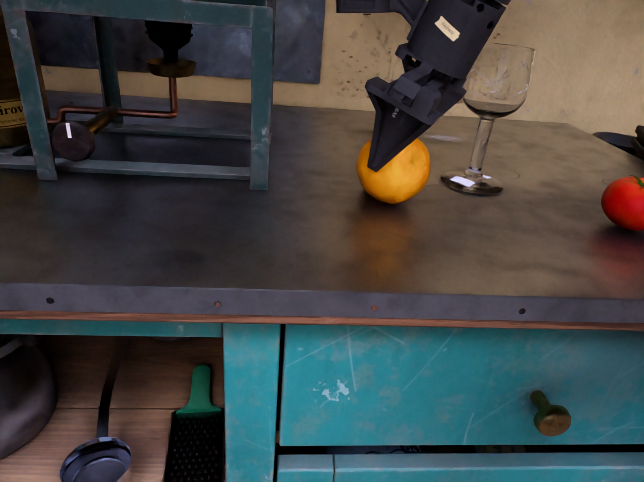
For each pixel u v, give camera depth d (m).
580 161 0.658
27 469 0.572
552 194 0.535
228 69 0.837
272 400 0.406
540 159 0.652
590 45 0.864
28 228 0.375
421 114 0.358
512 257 0.395
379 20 0.820
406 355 0.392
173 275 0.333
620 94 0.911
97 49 0.591
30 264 0.331
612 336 0.397
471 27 0.363
